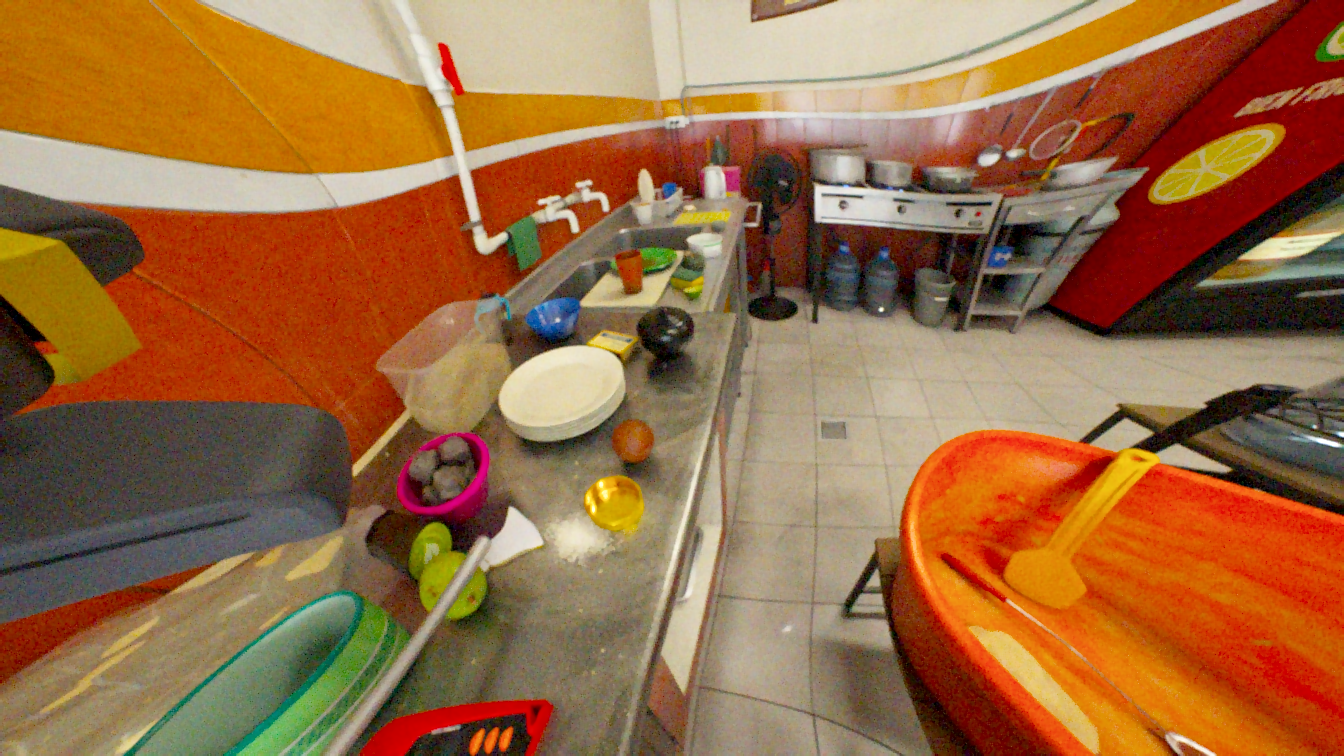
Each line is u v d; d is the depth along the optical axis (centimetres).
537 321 95.6
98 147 42.3
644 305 100.2
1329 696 59.1
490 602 40.1
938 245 254.7
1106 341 203.5
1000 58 192.2
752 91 230.5
